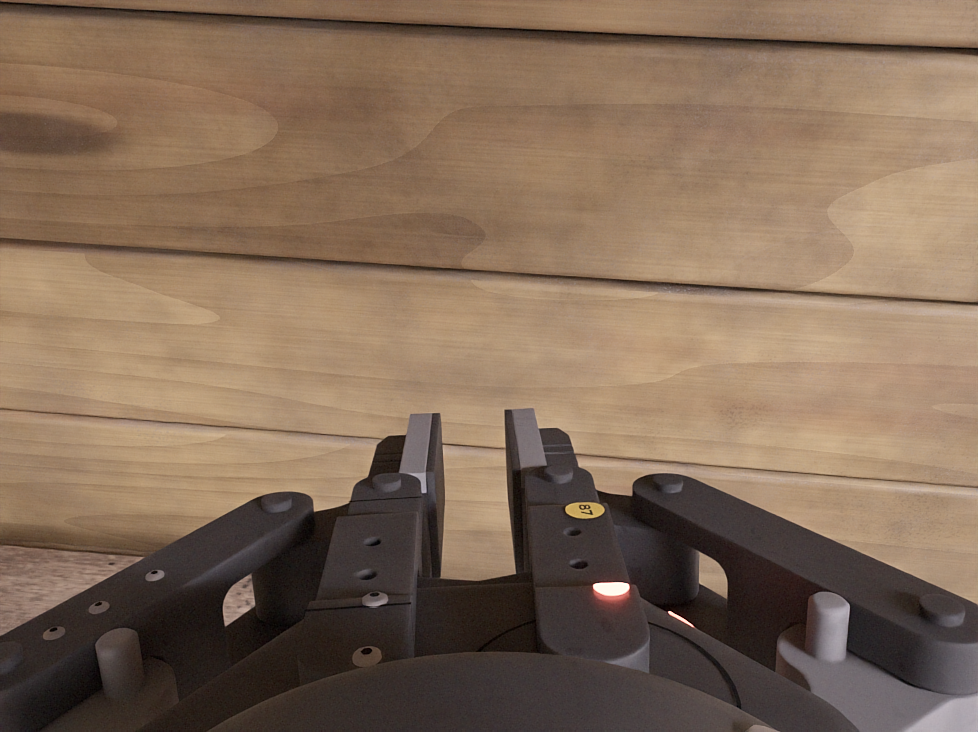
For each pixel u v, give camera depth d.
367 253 0.345
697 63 0.291
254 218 0.341
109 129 0.326
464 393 0.382
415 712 0.054
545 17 0.287
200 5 0.297
